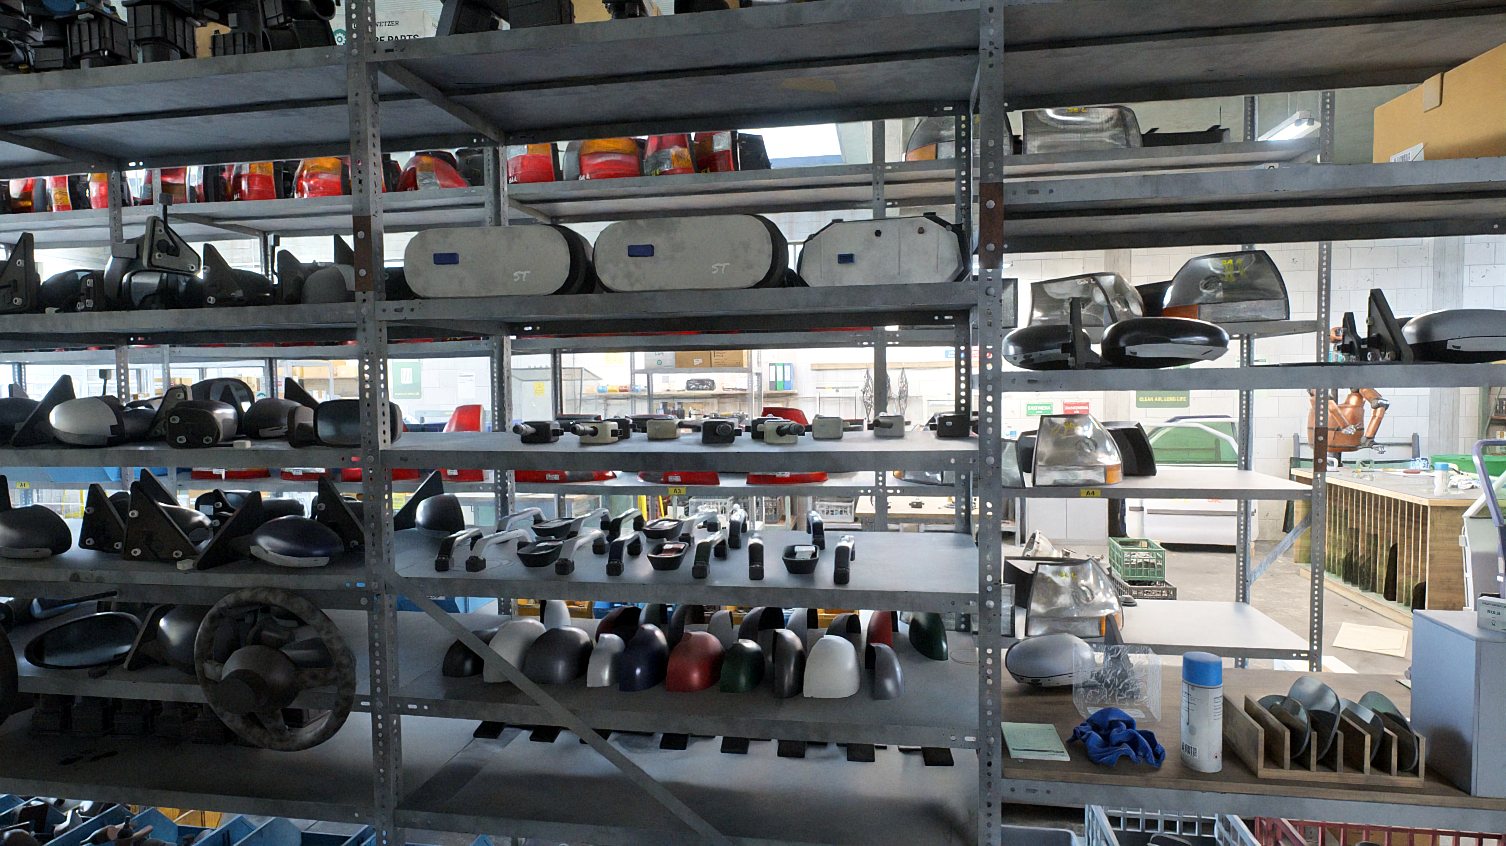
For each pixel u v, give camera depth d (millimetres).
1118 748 1518
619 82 1835
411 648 2014
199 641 1687
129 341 2456
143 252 1857
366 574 1697
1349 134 6827
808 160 7537
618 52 1702
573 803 1731
